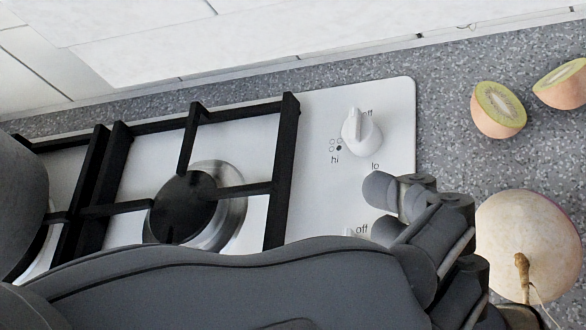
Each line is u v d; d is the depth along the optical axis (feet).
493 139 2.394
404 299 0.535
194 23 0.958
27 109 3.251
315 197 2.486
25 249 2.610
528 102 2.424
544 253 1.853
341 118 2.628
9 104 3.225
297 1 0.911
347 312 0.503
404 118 2.534
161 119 2.939
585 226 2.146
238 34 0.971
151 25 0.944
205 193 2.486
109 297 0.442
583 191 2.202
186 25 0.962
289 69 2.873
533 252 1.854
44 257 2.763
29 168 2.678
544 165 2.287
